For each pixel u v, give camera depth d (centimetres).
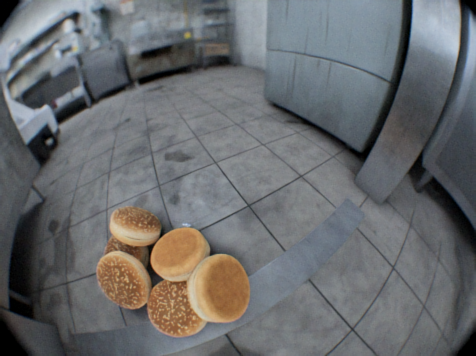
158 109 92.5
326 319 19.7
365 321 16.9
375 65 30.9
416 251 24.7
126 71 159.8
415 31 9.8
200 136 64.7
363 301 20.5
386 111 43.9
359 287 23.2
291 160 53.5
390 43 22.2
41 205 33.5
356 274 25.5
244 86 124.6
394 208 36.9
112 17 106.6
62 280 18.0
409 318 12.1
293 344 16.9
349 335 15.7
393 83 35.0
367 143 48.6
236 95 104.9
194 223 36.6
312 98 60.1
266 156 54.9
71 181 45.4
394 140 28.6
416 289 16.9
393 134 28.3
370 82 35.6
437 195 37.7
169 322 16.8
